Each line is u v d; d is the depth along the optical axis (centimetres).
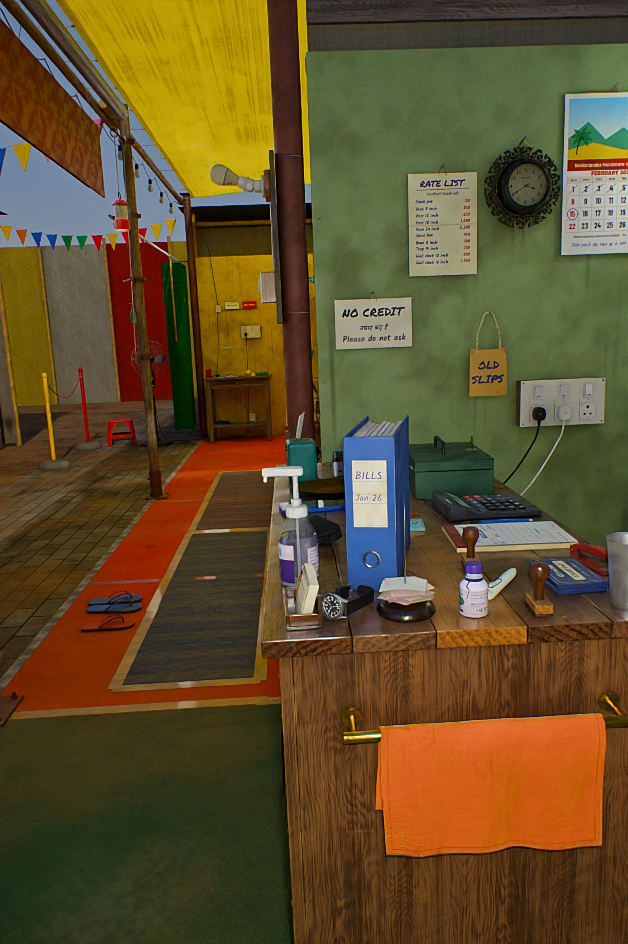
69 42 358.2
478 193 214.3
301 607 93.5
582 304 222.3
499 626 91.6
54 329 1452.5
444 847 90.9
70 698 251.4
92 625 311.9
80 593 356.5
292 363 220.9
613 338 224.9
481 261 218.3
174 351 809.8
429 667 93.2
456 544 122.9
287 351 221.1
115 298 1442.5
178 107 489.9
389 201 213.6
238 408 882.5
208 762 210.1
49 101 368.0
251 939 147.8
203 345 865.4
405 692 93.7
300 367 220.8
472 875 99.8
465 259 217.1
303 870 98.5
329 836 97.5
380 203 213.6
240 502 538.2
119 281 1436.0
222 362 870.5
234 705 242.0
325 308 218.9
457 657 93.1
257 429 888.8
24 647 295.1
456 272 217.8
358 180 212.0
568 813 90.9
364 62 205.7
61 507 545.4
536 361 225.2
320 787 95.9
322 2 205.5
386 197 213.3
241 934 149.2
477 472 160.7
